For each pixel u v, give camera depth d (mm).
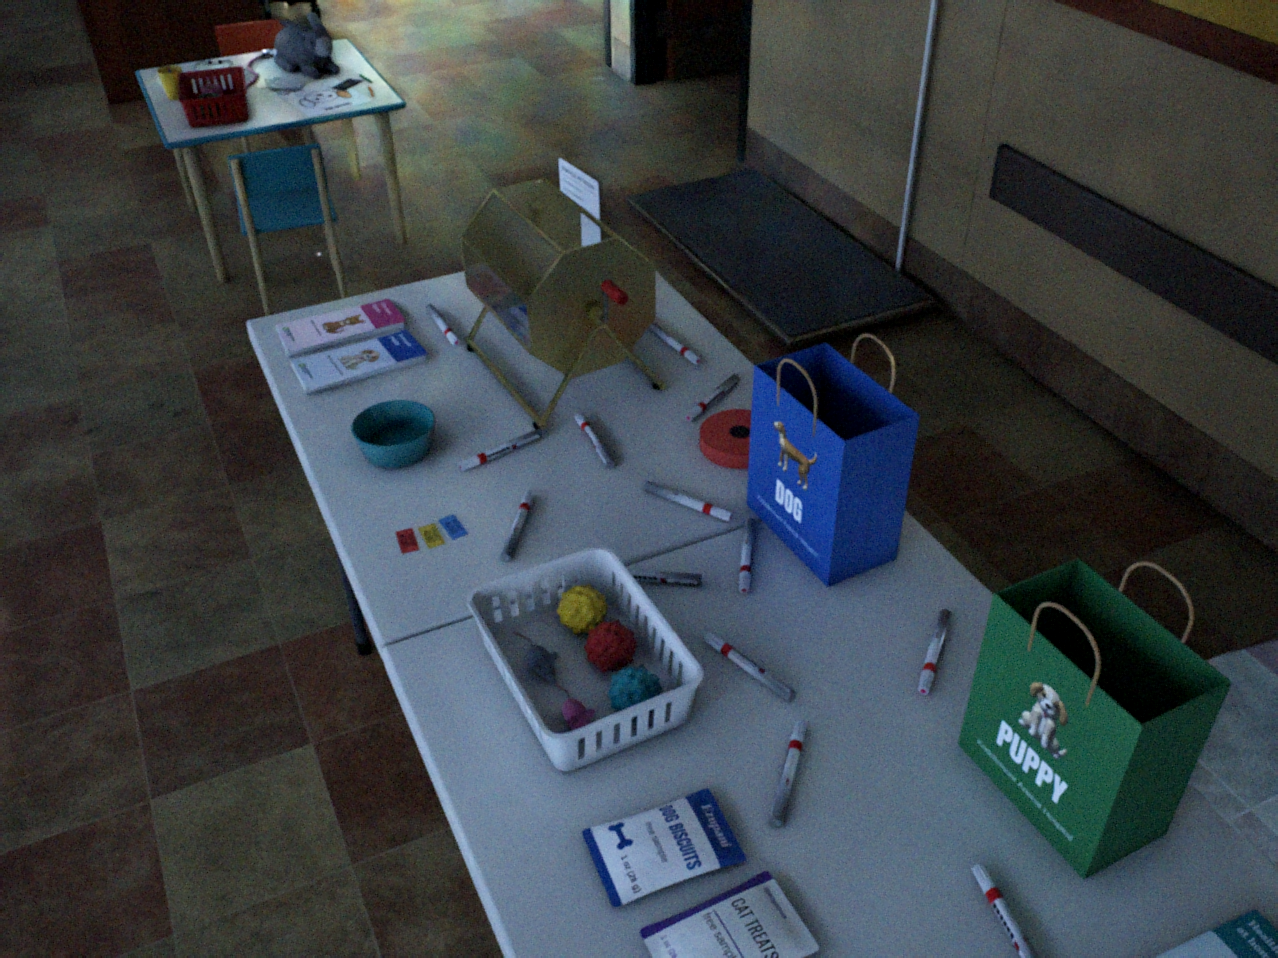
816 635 1490
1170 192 2714
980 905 1187
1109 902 1187
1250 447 2707
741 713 1391
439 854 2099
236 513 2872
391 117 4943
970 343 3442
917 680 1427
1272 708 2335
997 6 3052
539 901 1198
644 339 2068
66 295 3760
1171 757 1135
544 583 1574
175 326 3593
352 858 2096
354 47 4121
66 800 2205
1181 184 2680
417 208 4232
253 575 2693
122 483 2974
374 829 2143
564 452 1807
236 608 2608
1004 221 3258
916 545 1623
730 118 4873
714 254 3791
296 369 1985
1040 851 1235
